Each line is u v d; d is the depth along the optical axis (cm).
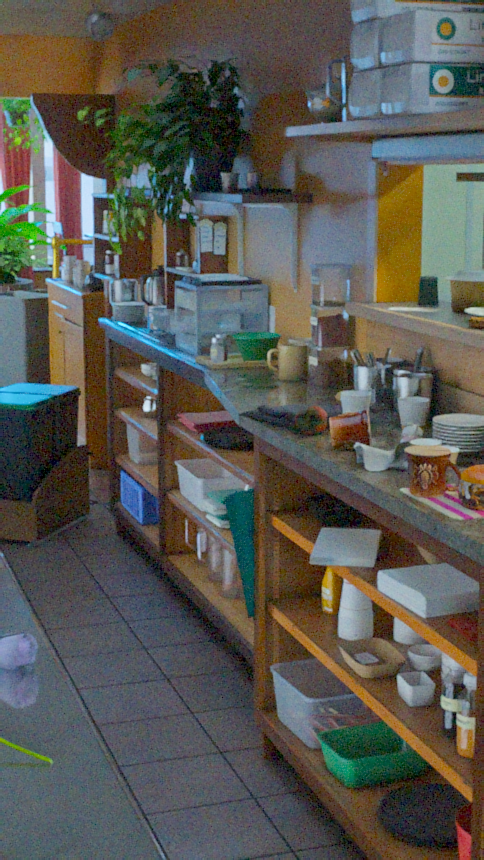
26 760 166.2
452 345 353.3
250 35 496.9
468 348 344.8
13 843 145.6
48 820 150.7
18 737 172.9
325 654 332.5
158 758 385.5
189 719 413.0
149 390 547.8
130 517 596.3
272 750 384.4
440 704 301.0
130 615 510.3
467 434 312.2
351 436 320.0
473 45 294.0
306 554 376.6
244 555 376.0
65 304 792.8
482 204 488.5
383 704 301.8
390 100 304.2
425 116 297.9
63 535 624.0
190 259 589.3
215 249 536.4
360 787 331.7
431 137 347.5
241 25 506.2
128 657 466.0
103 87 738.4
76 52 754.6
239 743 395.6
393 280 401.1
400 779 335.0
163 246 635.4
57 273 976.6
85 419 756.5
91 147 715.9
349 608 341.7
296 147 458.0
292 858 329.2
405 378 346.0
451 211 485.2
